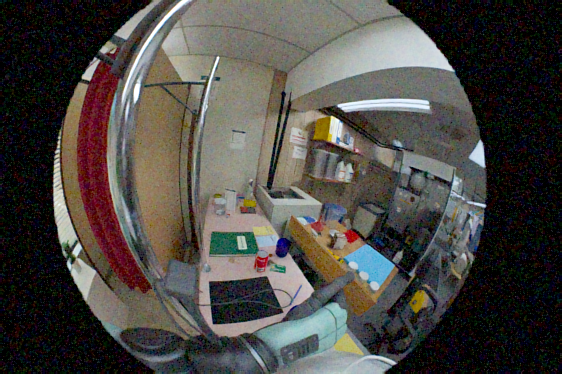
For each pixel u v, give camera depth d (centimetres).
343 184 218.0
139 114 36.2
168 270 5.9
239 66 105.5
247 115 129.8
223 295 41.0
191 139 95.5
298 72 102.5
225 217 101.8
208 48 75.1
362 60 38.4
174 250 97.4
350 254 68.0
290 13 33.0
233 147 136.3
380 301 84.9
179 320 56.0
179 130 102.7
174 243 100.5
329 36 48.0
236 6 25.6
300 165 172.9
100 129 19.3
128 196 5.6
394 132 179.2
